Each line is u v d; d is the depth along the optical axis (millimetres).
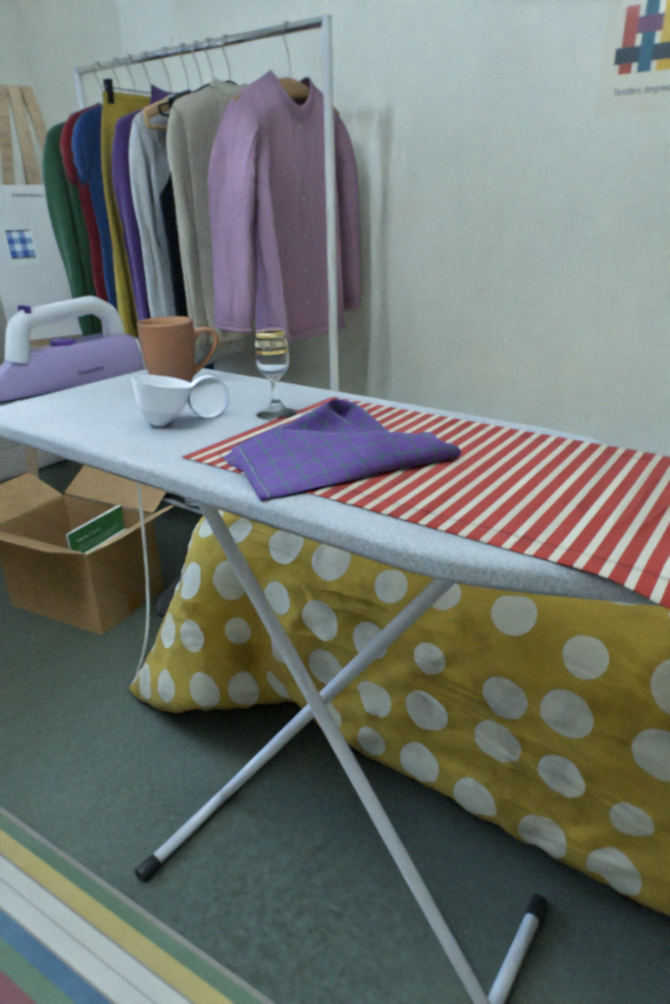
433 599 840
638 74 1535
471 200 1865
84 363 1106
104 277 2067
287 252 1775
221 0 2105
